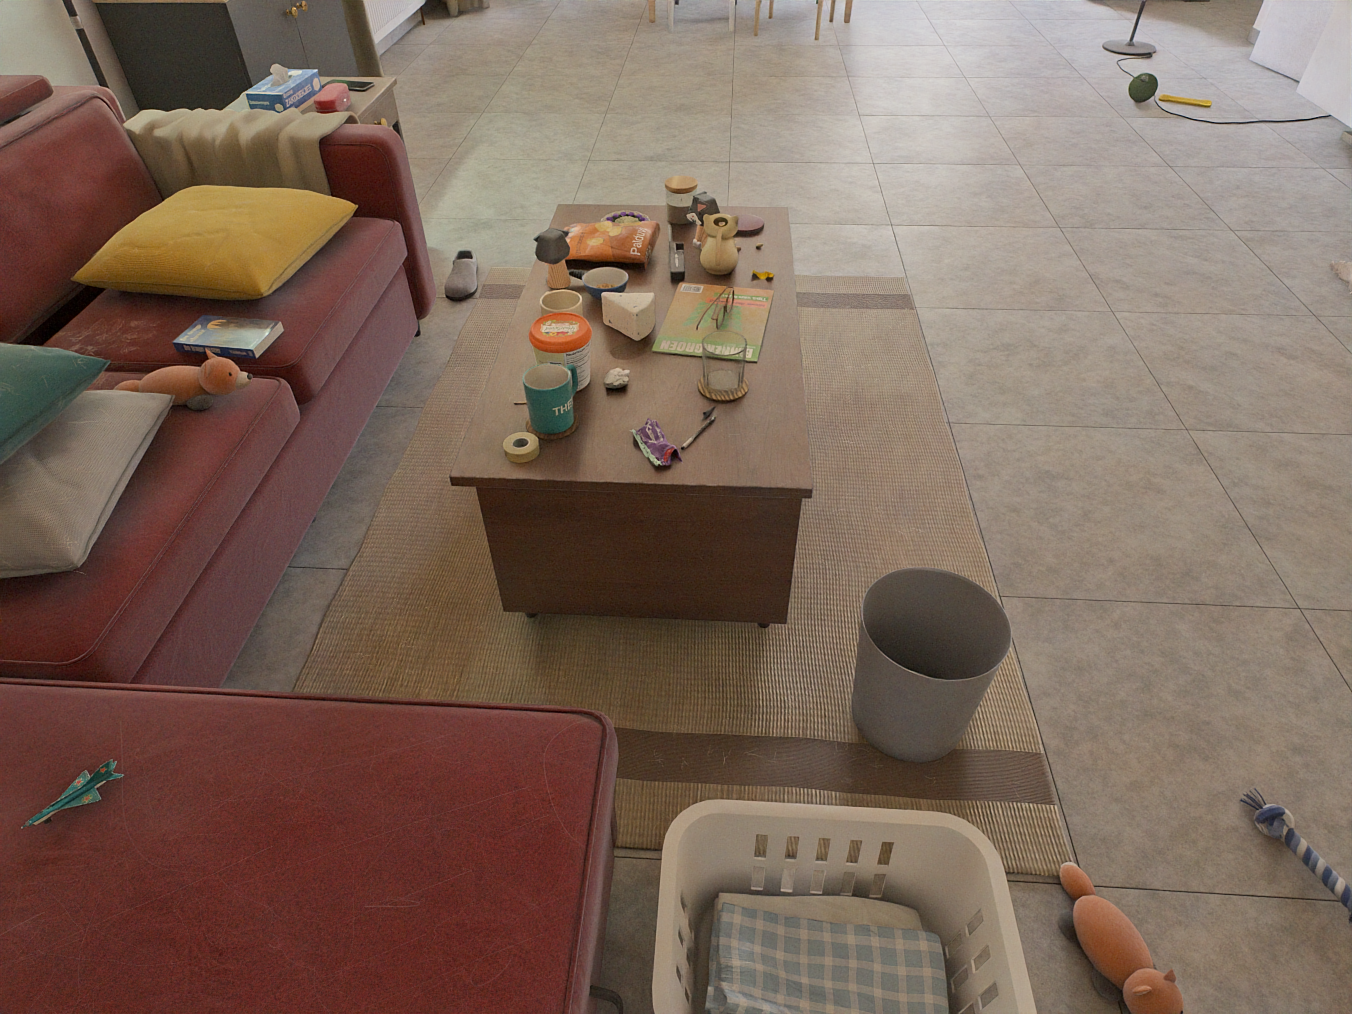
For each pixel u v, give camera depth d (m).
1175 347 2.474
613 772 1.061
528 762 1.027
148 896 0.901
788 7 5.584
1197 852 1.367
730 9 5.064
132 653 1.250
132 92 2.834
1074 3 5.549
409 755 1.033
